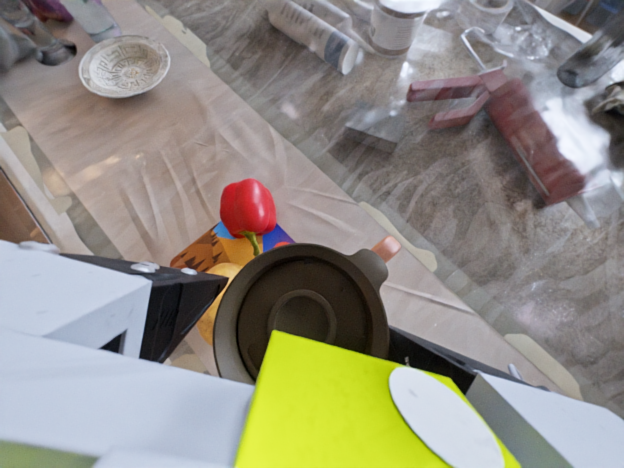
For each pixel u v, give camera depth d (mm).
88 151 342
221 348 91
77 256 56
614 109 409
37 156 335
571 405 54
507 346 277
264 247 304
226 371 88
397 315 284
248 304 103
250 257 299
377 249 113
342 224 320
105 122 359
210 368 258
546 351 277
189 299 70
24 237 1212
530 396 52
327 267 109
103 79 368
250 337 99
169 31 429
